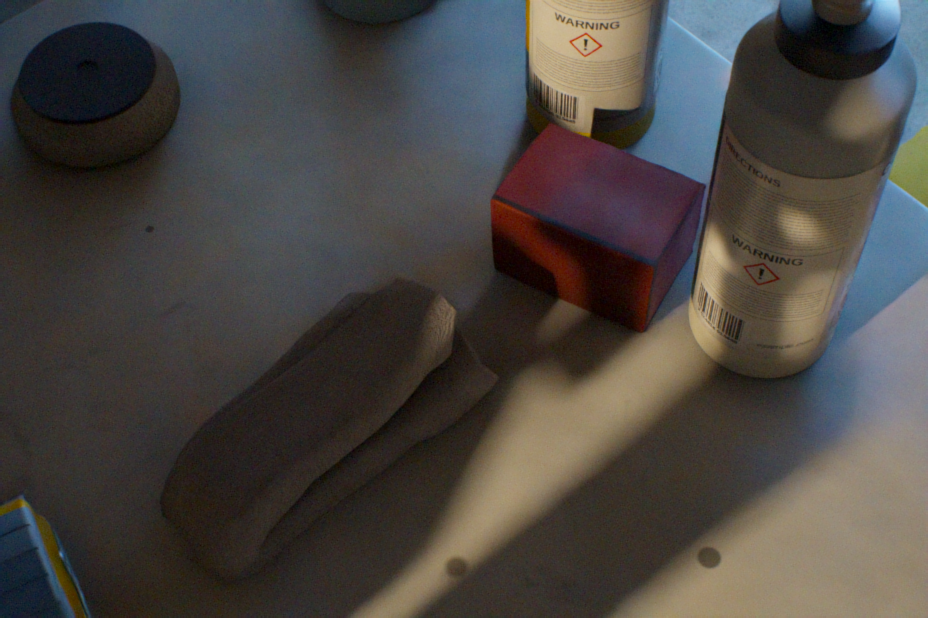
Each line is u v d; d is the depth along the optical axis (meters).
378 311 0.574
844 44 0.454
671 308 0.624
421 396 0.578
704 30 1.742
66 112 0.658
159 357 0.617
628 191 0.595
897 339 0.611
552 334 0.618
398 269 0.640
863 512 0.567
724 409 0.595
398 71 0.707
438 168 0.672
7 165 0.680
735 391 0.599
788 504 0.569
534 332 0.619
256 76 0.708
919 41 1.721
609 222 0.587
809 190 0.493
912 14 1.746
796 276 0.536
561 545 0.562
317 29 0.725
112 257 0.648
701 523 0.566
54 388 0.610
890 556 0.556
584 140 0.611
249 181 0.670
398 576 0.557
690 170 0.666
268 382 0.582
